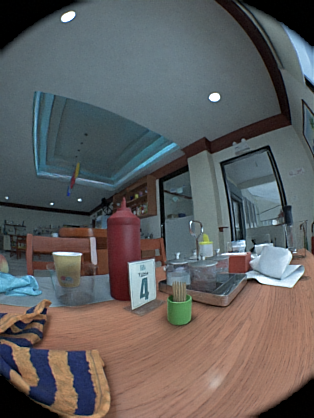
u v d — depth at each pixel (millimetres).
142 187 4011
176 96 1429
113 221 292
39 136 2044
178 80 1169
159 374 69
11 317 56
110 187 5005
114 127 2714
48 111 1533
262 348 69
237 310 175
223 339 112
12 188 3331
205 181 2305
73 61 668
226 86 1153
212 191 2189
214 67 907
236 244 610
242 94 1213
